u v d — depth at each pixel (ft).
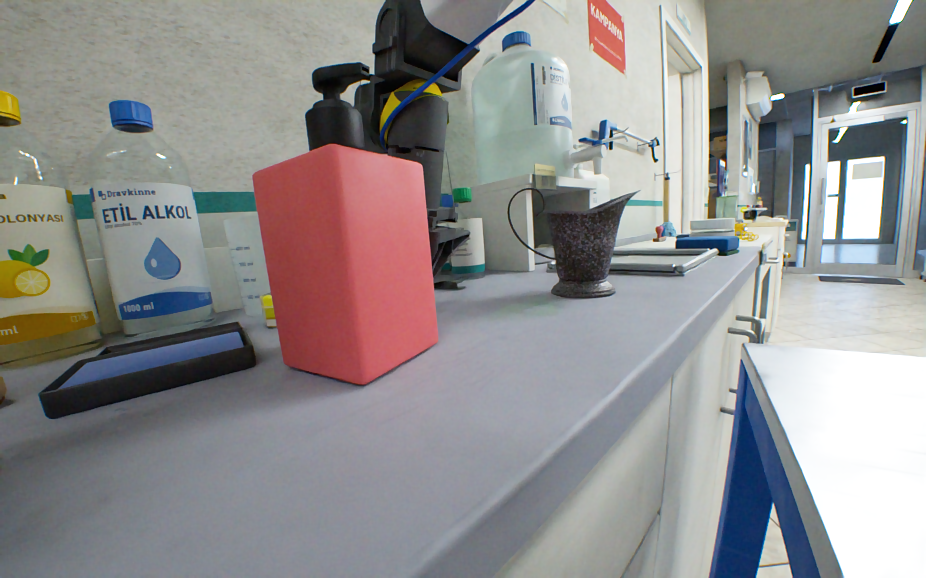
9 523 0.294
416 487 0.333
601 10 3.786
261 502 0.324
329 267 0.549
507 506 0.317
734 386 1.898
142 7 1.232
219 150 1.477
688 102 7.472
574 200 2.422
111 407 0.560
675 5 5.770
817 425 0.556
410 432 0.432
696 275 1.353
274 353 0.807
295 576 0.244
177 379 0.632
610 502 0.620
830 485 0.426
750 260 1.676
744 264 1.535
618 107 4.243
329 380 0.620
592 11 3.640
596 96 3.816
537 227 2.707
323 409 0.511
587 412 0.444
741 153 11.298
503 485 0.328
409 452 0.390
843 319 8.221
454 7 0.773
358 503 0.317
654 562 0.965
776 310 7.289
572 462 0.403
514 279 1.667
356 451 0.400
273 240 0.623
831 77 11.846
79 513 0.311
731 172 11.377
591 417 0.440
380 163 0.587
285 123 1.655
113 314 1.194
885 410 0.562
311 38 1.695
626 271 1.537
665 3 5.377
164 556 0.263
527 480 0.342
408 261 0.662
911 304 8.731
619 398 0.490
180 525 0.297
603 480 0.583
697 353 1.039
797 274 14.580
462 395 0.520
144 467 0.387
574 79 3.463
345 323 0.554
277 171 0.577
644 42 4.765
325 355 0.603
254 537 0.282
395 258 0.628
